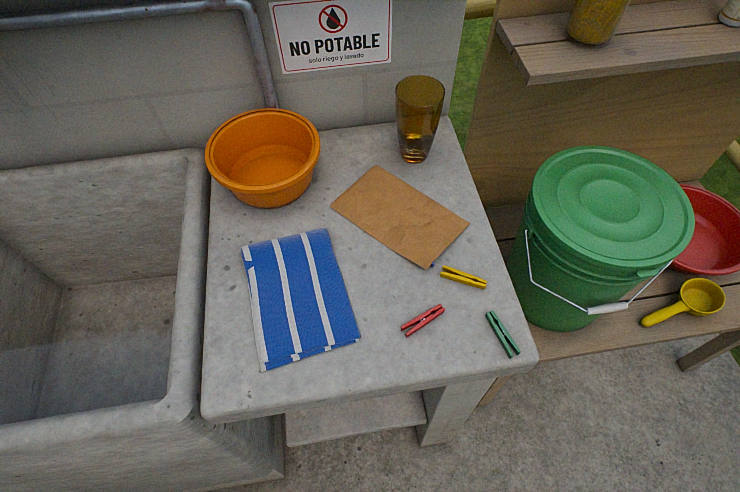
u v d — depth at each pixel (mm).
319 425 1134
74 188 911
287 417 1145
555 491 1337
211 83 812
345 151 897
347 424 1134
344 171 867
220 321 698
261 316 693
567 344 1124
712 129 1222
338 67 825
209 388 642
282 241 756
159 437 669
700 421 1440
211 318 701
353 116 926
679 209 891
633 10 856
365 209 813
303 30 757
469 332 683
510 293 719
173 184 946
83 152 893
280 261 745
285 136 865
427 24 784
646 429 1428
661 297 1192
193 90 818
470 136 1096
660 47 791
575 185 929
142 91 803
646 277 890
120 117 840
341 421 1138
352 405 1160
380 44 801
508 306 706
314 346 666
